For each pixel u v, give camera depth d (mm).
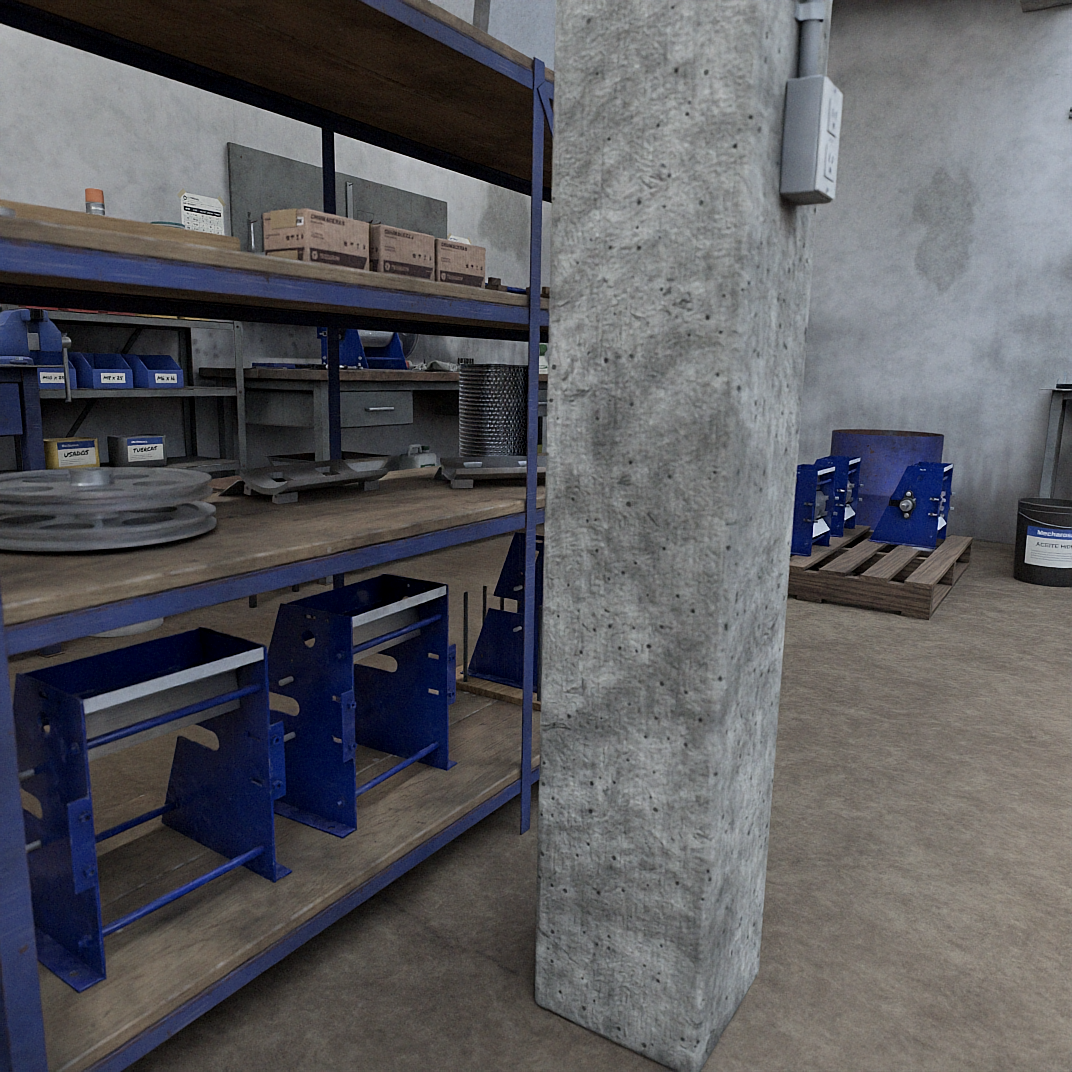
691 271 949
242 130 3822
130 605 935
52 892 1117
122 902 1224
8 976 867
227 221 3813
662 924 1095
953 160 4708
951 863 1621
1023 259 4600
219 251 978
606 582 1066
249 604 3239
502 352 5655
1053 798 1883
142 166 3457
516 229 5625
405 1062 1130
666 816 1068
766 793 1222
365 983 1274
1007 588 3786
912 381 4981
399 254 1290
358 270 1162
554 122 1014
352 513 1390
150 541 1077
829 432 5275
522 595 2024
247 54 1382
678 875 1071
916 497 3957
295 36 1303
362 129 1783
